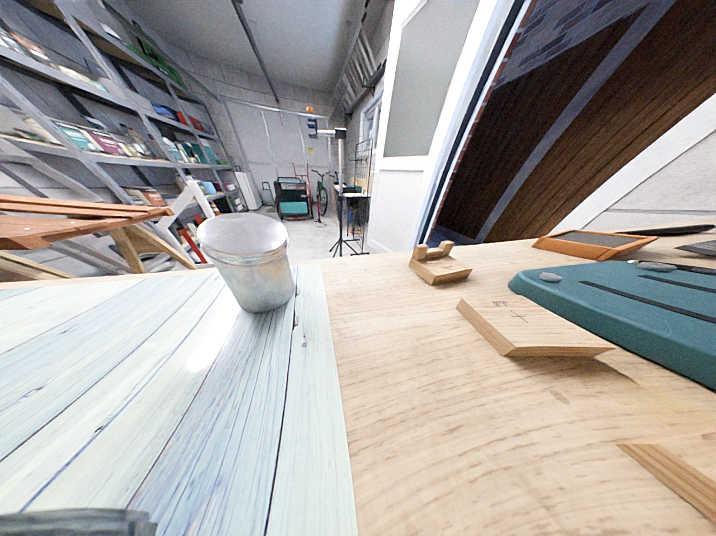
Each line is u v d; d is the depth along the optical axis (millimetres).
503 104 2083
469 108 1169
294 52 2805
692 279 264
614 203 708
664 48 1427
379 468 115
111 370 166
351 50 2270
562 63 1753
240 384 149
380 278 296
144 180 2174
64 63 1921
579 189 1620
